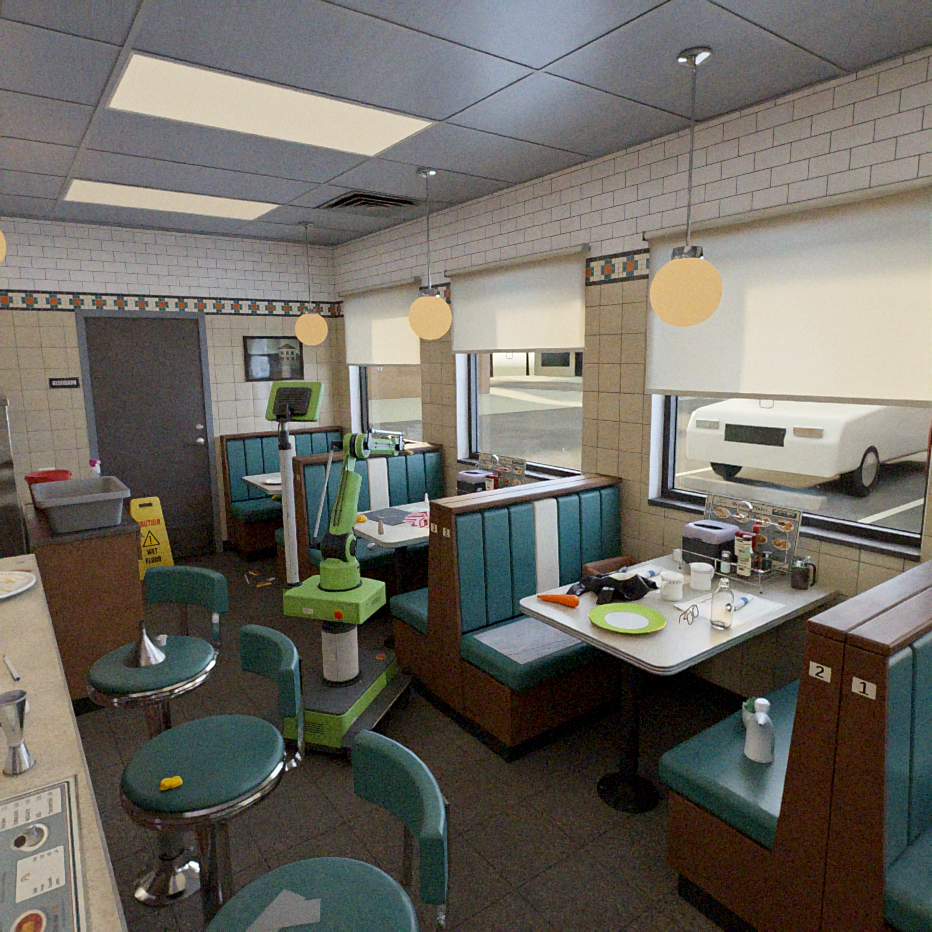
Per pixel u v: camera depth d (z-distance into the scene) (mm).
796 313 2660
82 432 5069
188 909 2047
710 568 2635
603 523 3435
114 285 5073
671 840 2049
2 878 786
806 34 2126
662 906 2033
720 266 2909
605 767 2719
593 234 3512
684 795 1987
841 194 2447
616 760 2765
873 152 2394
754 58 2297
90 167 3484
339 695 2859
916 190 2280
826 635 1574
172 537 5567
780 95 2620
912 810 1637
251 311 5710
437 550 2971
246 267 5638
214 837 1559
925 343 2307
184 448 5536
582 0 1902
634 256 3312
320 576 2938
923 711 1636
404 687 3106
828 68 2387
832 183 2518
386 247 5282
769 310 2750
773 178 2700
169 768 1495
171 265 5293
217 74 2367
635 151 3239
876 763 1511
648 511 3411
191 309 5422
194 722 1687
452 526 2857
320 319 5079
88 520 3129
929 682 1647
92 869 801
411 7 1927
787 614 2410
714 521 2928
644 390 3348
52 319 4864
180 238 5305
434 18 1992
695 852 1978
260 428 5885
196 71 2339
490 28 2058
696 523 2900
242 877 2170
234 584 4980
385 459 4605
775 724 2202
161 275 5257
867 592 1785
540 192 3802
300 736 1622
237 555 5710
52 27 2014
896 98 2318
